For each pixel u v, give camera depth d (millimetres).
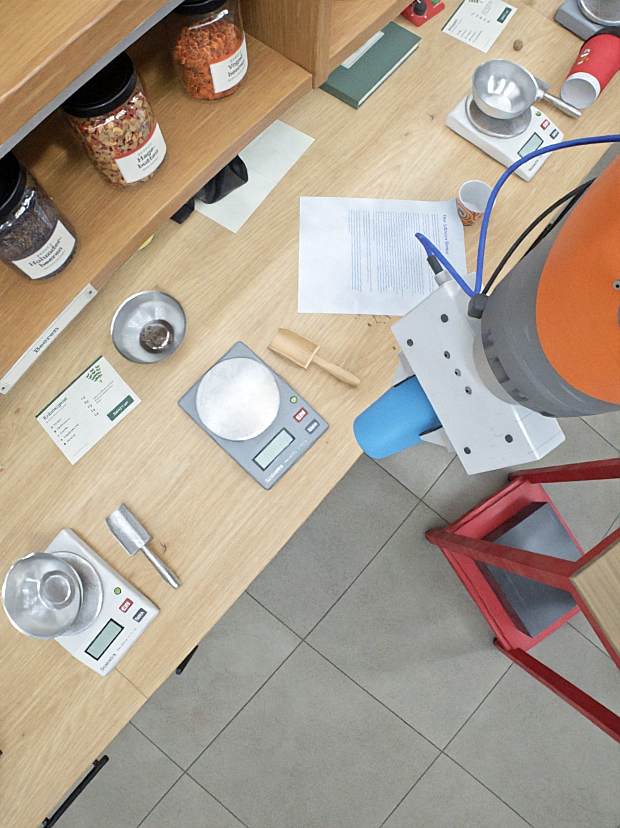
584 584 680
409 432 453
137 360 734
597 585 680
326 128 844
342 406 753
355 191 820
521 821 1427
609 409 242
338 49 547
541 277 227
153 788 1437
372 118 849
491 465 358
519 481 1490
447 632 1537
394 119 849
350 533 1594
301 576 1568
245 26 544
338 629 1538
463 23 896
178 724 1476
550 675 1166
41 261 448
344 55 563
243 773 1450
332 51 547
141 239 515
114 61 397
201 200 800
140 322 768
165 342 768
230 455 707
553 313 220
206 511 724
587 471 1141
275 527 720
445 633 1537
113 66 396
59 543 680
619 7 852
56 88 304
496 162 835
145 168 481
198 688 1499
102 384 756
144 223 502
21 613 624
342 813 1429
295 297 784
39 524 717
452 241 804
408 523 1601
